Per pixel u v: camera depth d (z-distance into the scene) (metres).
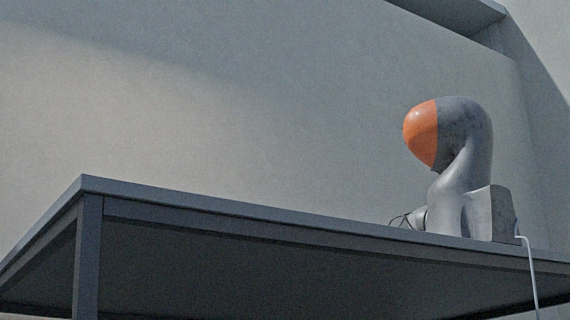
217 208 1.049
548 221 4.004
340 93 3.259
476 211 1.526
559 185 3.981
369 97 3.379
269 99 2.970
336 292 1.839
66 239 1.071
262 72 2.998
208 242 1.237
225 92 2.834
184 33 2.804
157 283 1.630
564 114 4.037
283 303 2.001
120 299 1.867
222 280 1.608
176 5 2.827
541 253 1.551
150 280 1.590
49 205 2.208
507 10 4.599
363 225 1.225
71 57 2.440
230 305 2.009
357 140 3.222
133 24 2.660
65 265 1.413
